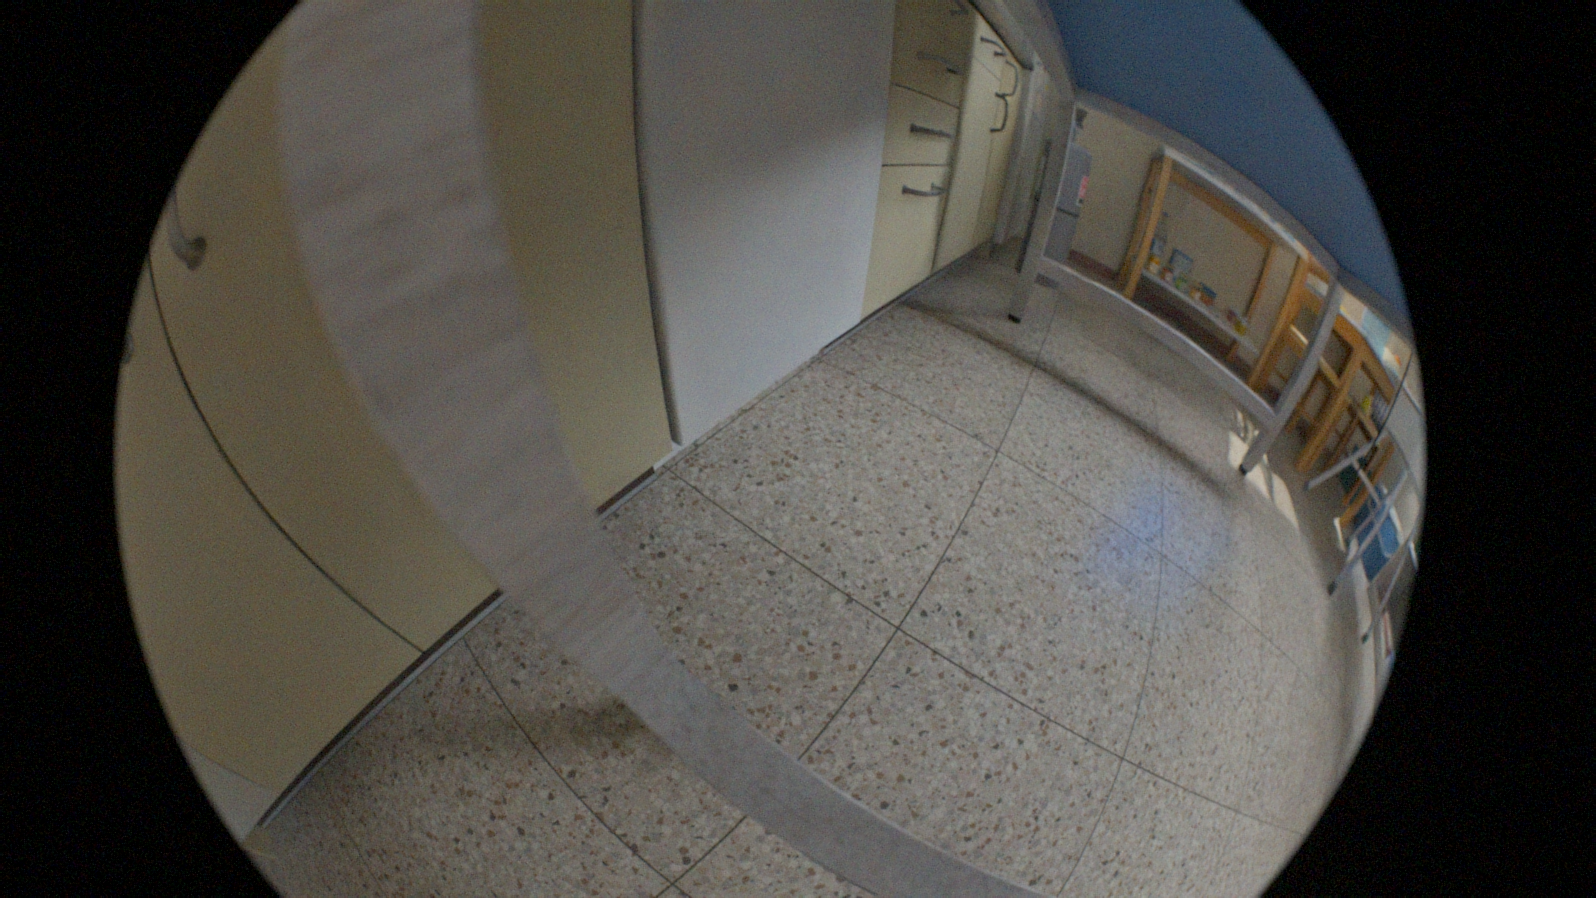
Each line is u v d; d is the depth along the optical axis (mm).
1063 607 489
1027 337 1023
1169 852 175
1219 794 198
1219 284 1155
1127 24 143
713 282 430
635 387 431
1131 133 1078
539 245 266
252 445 121
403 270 57
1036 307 1190
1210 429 817
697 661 451
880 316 1022
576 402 377
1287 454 782
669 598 505
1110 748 332
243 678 103
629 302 369
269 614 145
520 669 418
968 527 589
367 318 55
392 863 172
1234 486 652
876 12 331
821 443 700
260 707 116
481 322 79
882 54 396
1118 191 1345
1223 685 334
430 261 61
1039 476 663
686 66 247
